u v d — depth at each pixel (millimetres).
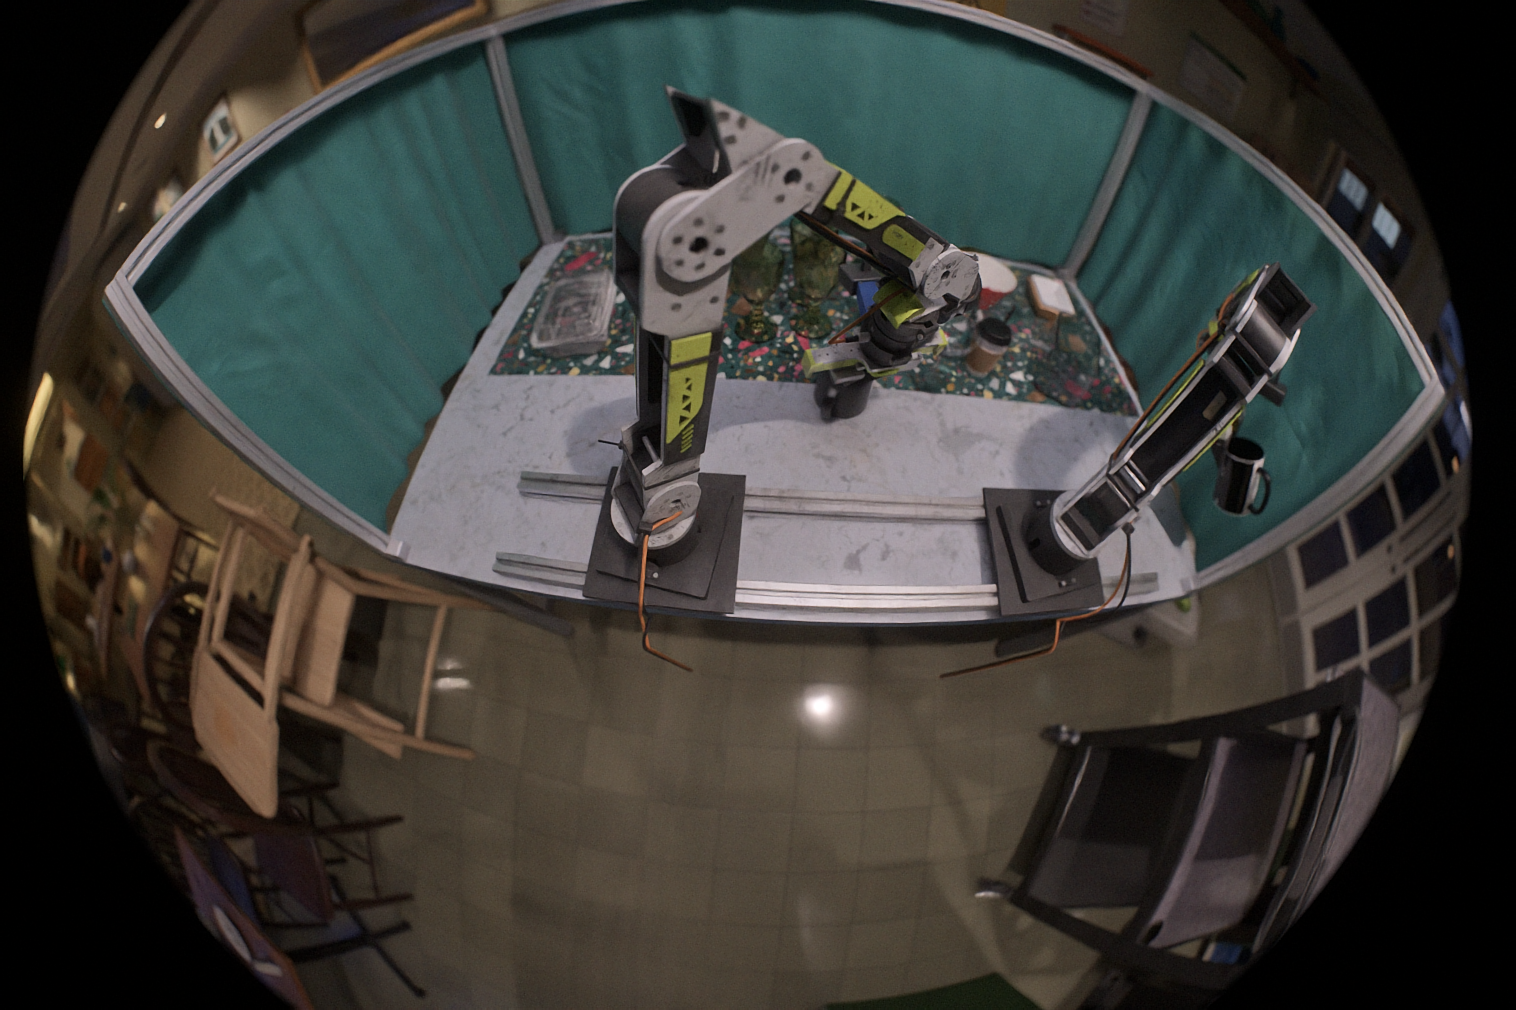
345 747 905
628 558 513
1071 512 437
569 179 870
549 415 693
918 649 1188
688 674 1167
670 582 498
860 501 577
